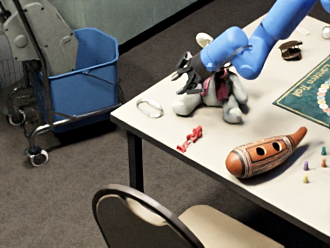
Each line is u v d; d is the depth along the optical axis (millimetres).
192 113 2595
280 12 2180
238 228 2542
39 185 3448
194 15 4532
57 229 3246
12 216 3304
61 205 3353
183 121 2563
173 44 4301
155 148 3635
